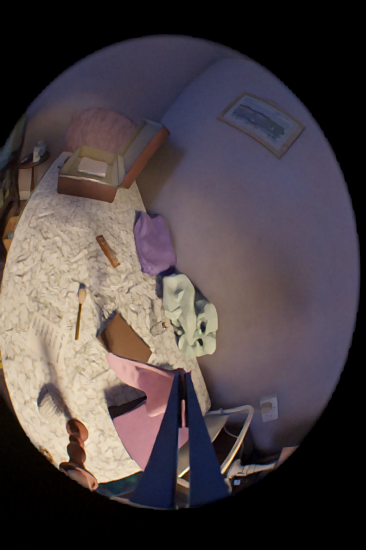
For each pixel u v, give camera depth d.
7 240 0.298
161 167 0.815
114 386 0.288
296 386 0.163
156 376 0.112
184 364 0.481
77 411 0.168
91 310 0.363
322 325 0.133
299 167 0.167
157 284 0.613
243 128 0.309
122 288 0.484
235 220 0.441
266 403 0.236
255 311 0.380
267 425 0.195
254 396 0.315
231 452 0.119
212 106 0.408
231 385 0.418
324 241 0.139
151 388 0.116
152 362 0.409
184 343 0.516
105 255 0.497
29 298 0.211
